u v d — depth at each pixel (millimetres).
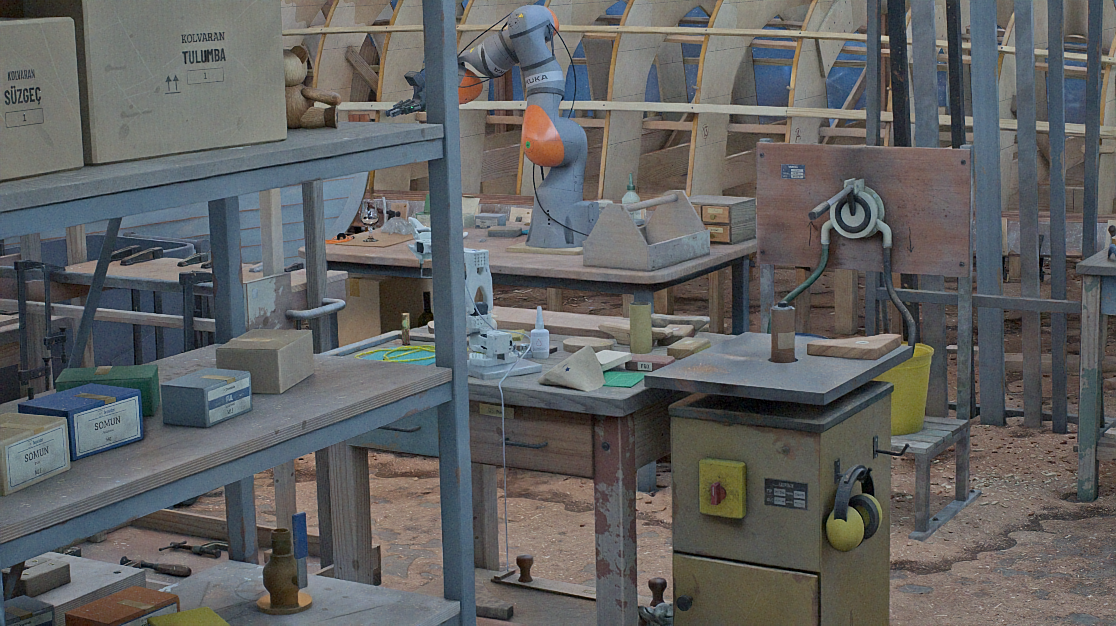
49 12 2177
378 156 2491
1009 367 8099
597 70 11091
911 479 6429
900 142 7073
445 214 2635
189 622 2490
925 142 7010
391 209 8863
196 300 6446
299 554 2678
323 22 11538
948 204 5959
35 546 2013
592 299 10020
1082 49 9369
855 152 6087
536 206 6710
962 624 5100
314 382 2603
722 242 6758
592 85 11046
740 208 6769
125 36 2193
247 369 2539
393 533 6039
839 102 11900
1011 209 8498
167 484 2185
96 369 2475
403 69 9238
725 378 4016
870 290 7071
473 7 8961
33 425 2139
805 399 3884
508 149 9385
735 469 4027
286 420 2392
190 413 2369
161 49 2239
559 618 4649
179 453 2244
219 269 2861
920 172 5987
